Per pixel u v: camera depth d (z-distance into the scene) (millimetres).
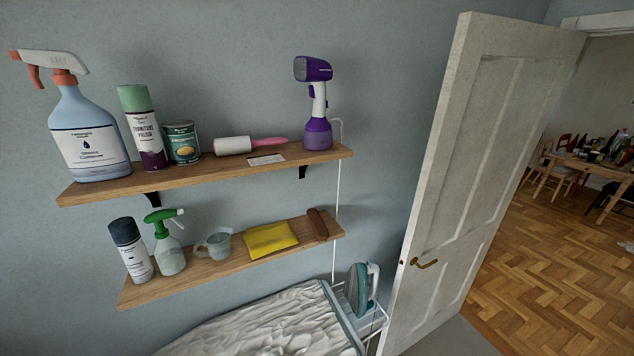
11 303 636
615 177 2731
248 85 672
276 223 889
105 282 724
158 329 885
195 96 625
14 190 544
